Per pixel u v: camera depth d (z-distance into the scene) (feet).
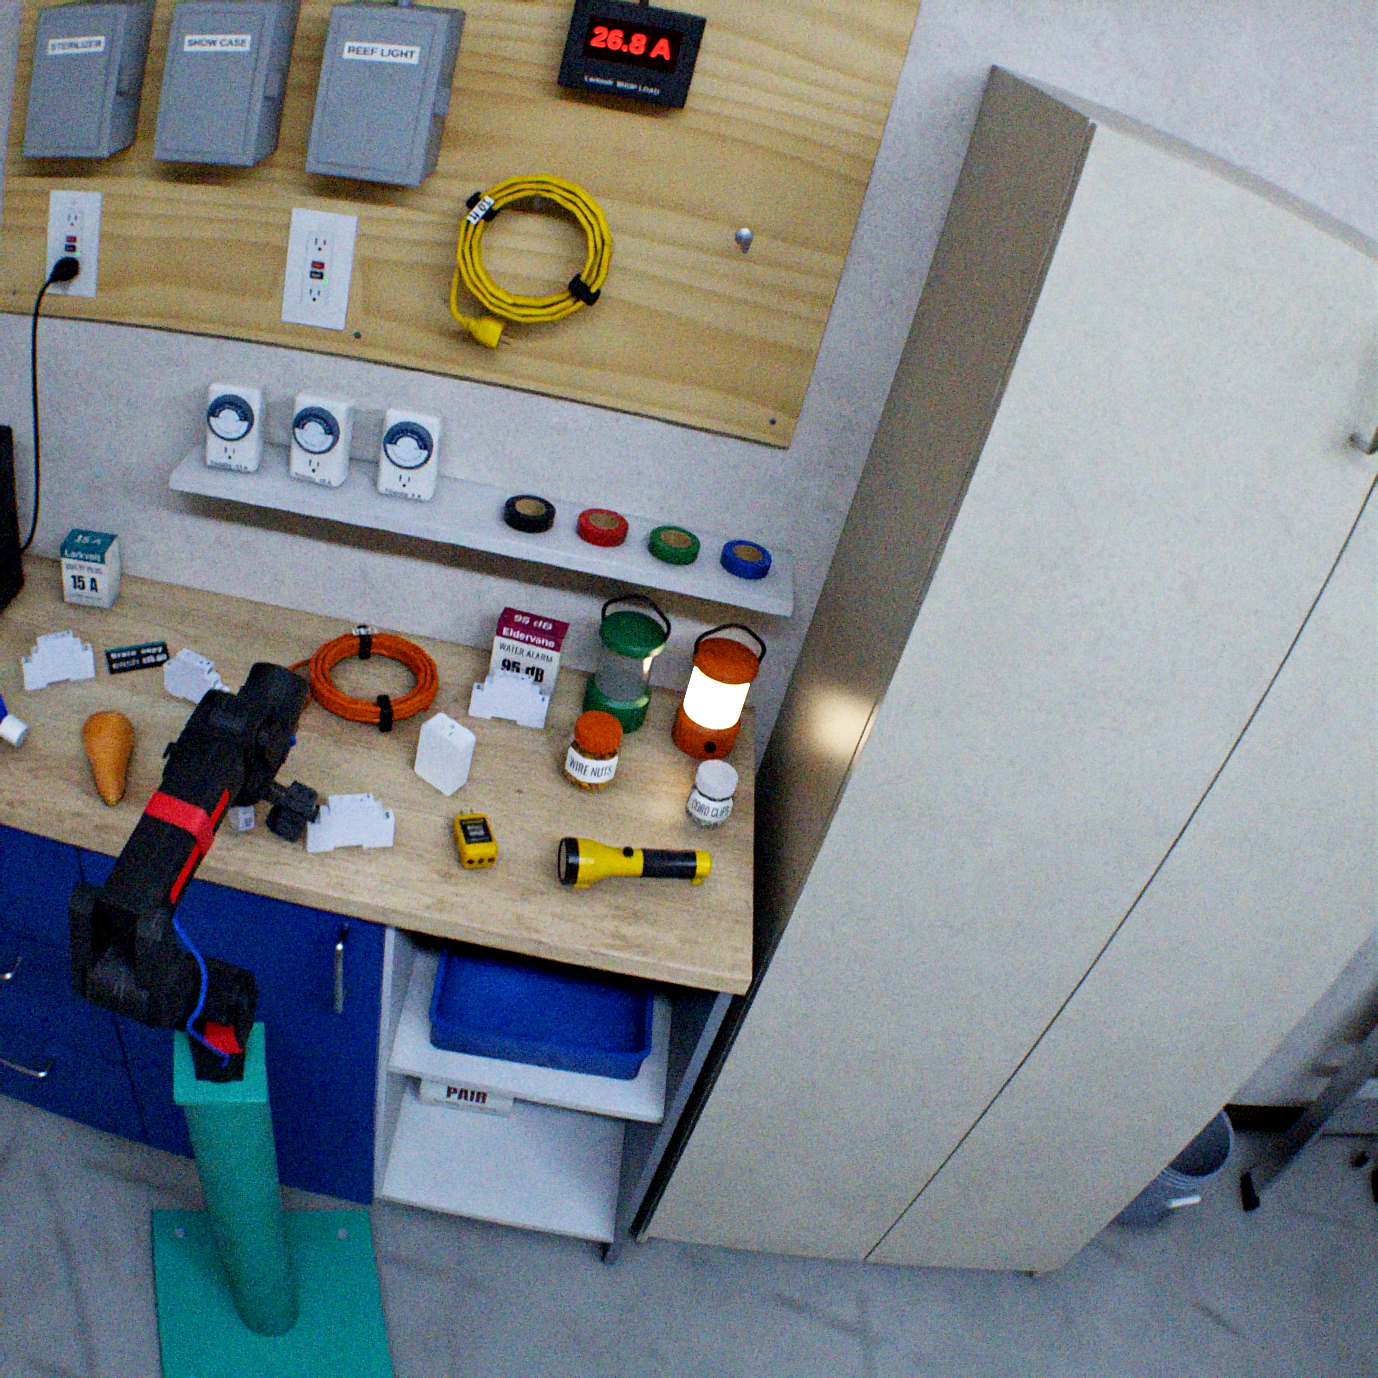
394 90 3.579
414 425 4.439
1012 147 3.324
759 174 3.986
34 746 4.276
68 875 4.322
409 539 5.101
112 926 2.736
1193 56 3.520
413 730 4.897
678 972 4.264
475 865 4.360
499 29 3.665
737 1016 4.967
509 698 4.994
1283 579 3.382
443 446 4.813
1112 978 4.584
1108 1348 6.180
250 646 5.070
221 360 4.586
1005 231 3.292
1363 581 3.353
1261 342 2.910
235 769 3.133
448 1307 5.735
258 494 4.504
